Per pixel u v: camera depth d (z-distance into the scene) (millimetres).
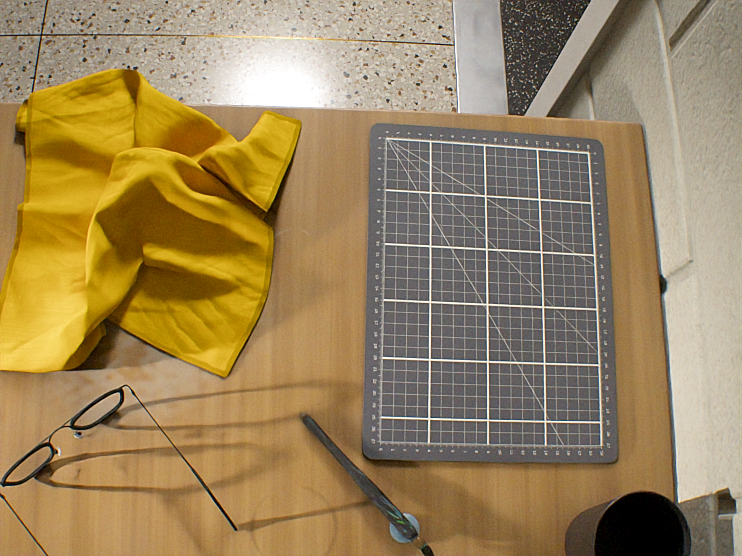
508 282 771
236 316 744
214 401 724
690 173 733
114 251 734
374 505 711
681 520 631
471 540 709
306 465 716
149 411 717
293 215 775
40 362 703
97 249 717
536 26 1722
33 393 712
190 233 756
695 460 705
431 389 739
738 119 646
